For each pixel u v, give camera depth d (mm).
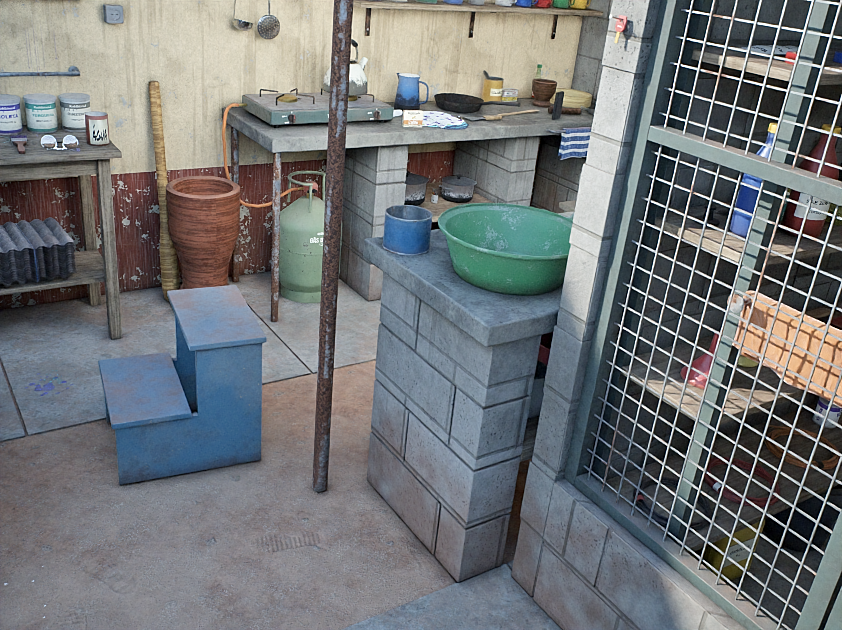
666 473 2276
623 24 1652
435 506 2328
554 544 2140
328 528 2463
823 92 2044
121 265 3705
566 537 2093
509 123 3903
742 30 1789
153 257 3771
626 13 1661
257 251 4049
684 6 1611
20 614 2068
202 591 2193
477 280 2079
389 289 2351
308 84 3835
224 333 2514
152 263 3780
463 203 4137
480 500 2197
